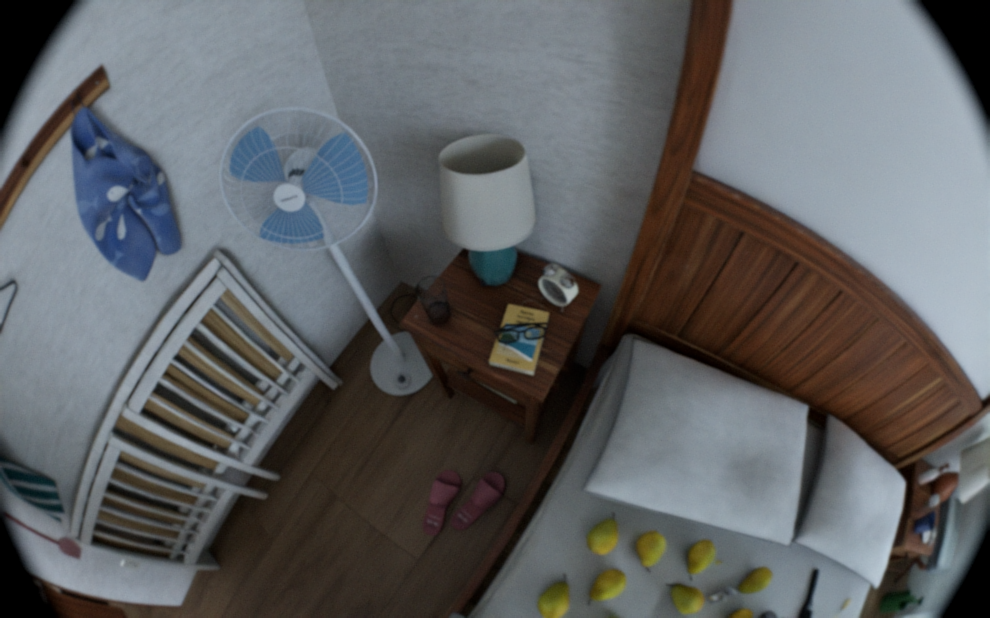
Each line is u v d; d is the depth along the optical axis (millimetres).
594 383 1036
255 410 1037
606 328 1012
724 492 558
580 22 440
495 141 733
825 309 507
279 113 768
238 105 628
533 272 994
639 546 576
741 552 552
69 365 345
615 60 475
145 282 581
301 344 1147
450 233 772
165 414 670
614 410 813
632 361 799
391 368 1458
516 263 1018
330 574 982
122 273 496
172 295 685
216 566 867
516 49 549
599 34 445
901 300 336
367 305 1106
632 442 655
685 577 550
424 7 527
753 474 561
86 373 412
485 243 747
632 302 861
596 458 747
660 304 830
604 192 743
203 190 664
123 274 500
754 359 755
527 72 586
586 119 616
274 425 1102
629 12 379
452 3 499
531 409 921
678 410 665
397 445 1296
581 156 698
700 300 757
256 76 621
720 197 512
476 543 1070
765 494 524
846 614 285
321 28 656
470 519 1100
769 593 459
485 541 1074
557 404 1359
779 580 472
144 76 303
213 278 742
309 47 708
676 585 529
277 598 885
